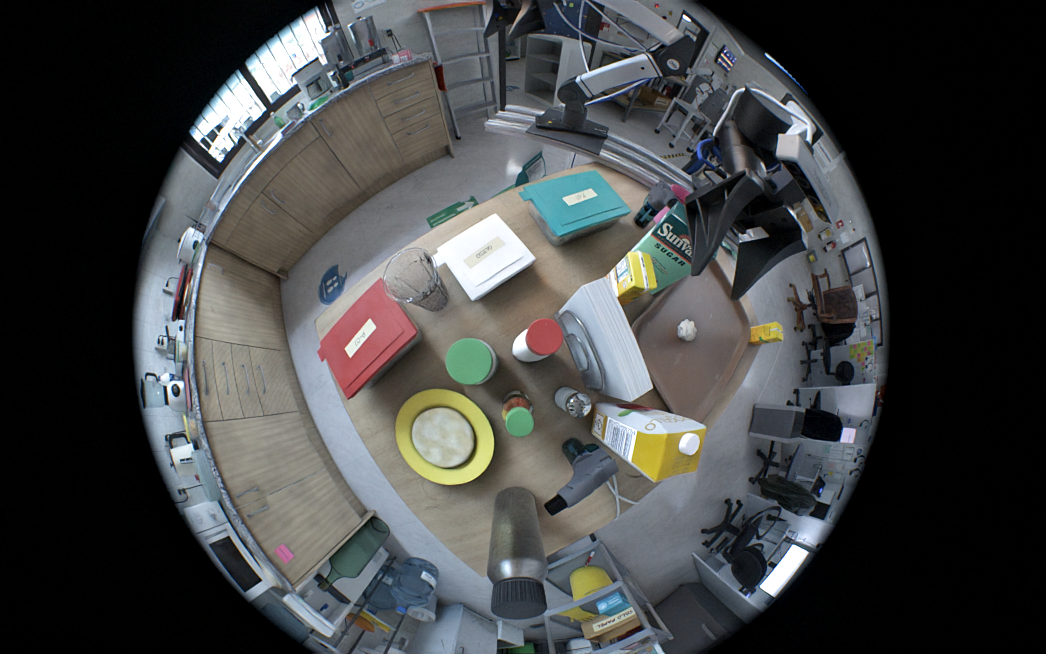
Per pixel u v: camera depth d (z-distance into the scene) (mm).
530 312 365
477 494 314
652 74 158
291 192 685
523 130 415
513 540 177
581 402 258
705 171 1064
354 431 1007
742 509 820
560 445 330
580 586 575
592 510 307
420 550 872
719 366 346
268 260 880
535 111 434
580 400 259
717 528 733
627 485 314
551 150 1338
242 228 524
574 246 386
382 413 335
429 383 345
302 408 952
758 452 900
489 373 268
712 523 839
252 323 717
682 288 373
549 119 405
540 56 953
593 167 427
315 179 756
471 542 293
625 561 840
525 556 149
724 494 892
